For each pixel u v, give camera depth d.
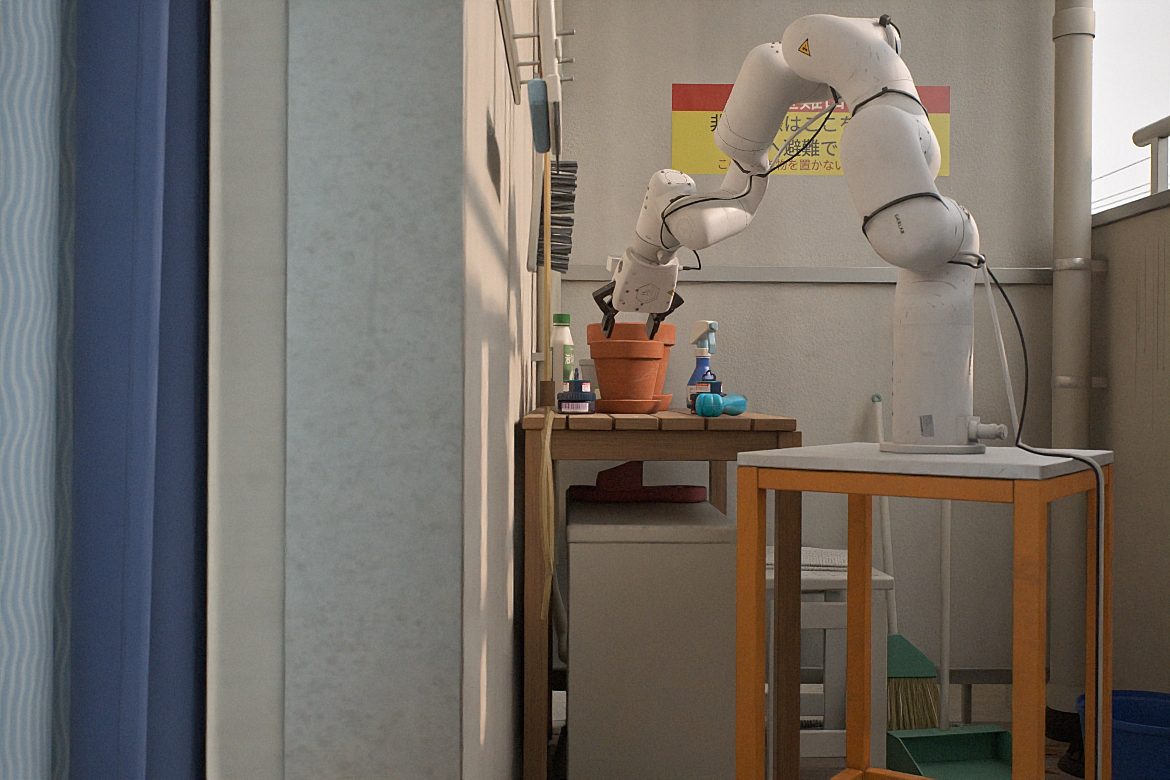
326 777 0.842
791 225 2.631
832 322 2.633
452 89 0.842
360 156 0.842
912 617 2.637
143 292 0.813
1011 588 2.640
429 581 0.843
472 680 0.949
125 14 0.819
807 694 2.500
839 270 2.618
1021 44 2.637
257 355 0.847
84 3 0.832
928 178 1.358
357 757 0.843
